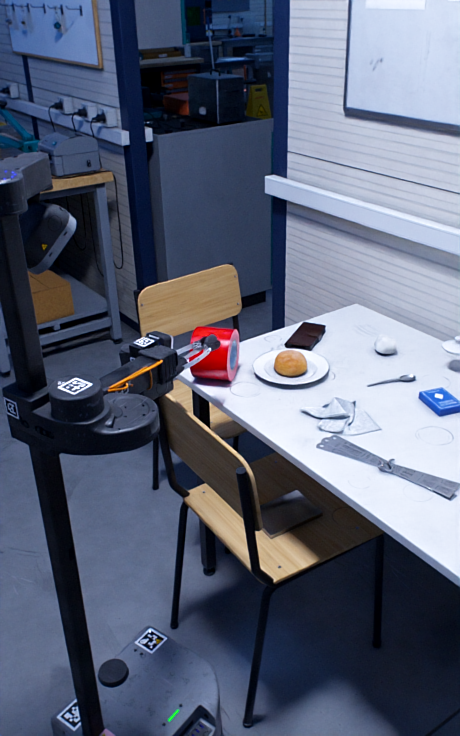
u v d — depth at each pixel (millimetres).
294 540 1758
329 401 1773
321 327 2103
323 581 2256
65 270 4487
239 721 1841
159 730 1647
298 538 1764
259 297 4179
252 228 3939
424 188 1996
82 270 4254
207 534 2202
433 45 1826
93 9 3176
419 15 1834
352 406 1700
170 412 1718
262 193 3886
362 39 2006
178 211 3623
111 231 3759
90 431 1147
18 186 1036
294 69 2279
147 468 2795
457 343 1861
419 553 1320
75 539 2450
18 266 1096
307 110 2285
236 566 2320
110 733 1642
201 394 1846
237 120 3692
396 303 2214
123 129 3318
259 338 2093
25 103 4090
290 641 2057
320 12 2119
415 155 1988
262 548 1736
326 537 1765
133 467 2803
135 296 2303
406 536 1342
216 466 1598
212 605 2180
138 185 3406
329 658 2004
